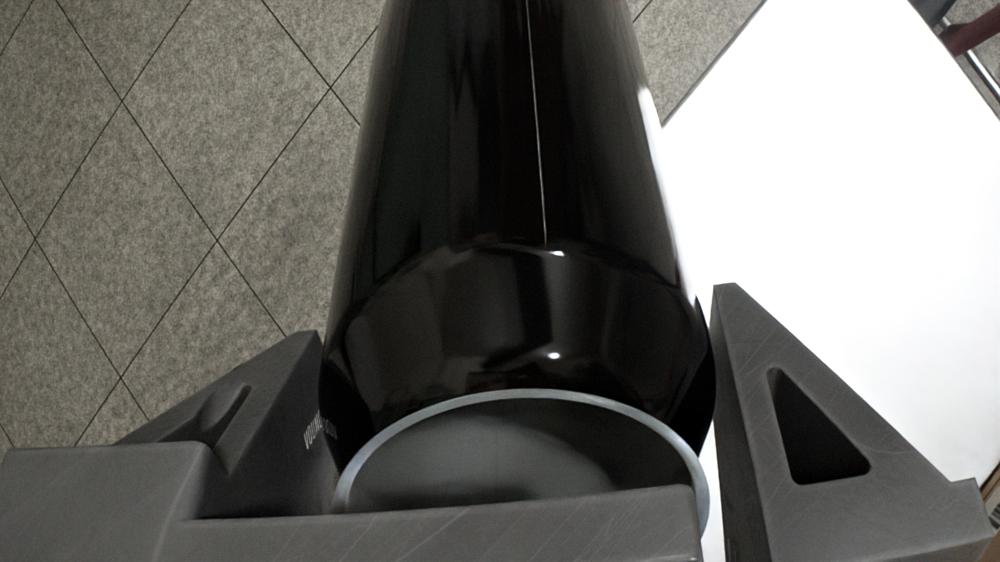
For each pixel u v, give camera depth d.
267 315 1.299
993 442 0.317
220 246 1.315
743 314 0.121
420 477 0.152
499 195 0.110
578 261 0.104
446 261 0.105
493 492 0.156
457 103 0.127
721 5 1.152
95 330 1.369
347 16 1.267
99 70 1.363
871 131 0.327
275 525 0.081
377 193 0.125
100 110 1.363
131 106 1.349
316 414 0.129
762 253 0.338
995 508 0.295
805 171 0.333
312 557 0.078
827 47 0.331
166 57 1.334
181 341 1.332
